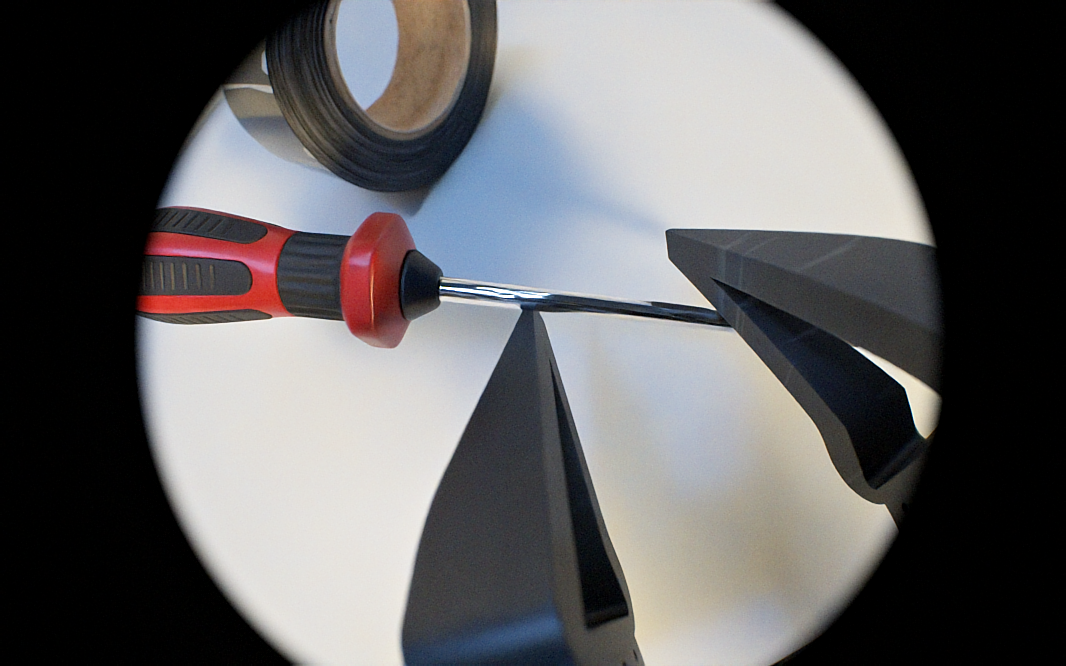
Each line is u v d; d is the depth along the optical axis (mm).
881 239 50
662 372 141
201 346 186
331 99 118
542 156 186
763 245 66
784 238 64
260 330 181
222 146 253
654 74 195
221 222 72
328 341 171
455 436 146
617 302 87
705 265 82
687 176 169
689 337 144
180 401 177
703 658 107
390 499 142
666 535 123
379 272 70
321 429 157
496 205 181
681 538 122
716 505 123
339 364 166
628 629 59
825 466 120
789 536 115
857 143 161
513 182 184
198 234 68
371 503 143
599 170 178
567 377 147
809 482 120
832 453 69
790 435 126
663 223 163
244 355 178
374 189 155
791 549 114
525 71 212
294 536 143
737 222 157
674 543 122
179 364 186
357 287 70
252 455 158
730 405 133
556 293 85
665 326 147
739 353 139
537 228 172
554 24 226
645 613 116
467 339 159
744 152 169
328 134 124
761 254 64
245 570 141
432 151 176
